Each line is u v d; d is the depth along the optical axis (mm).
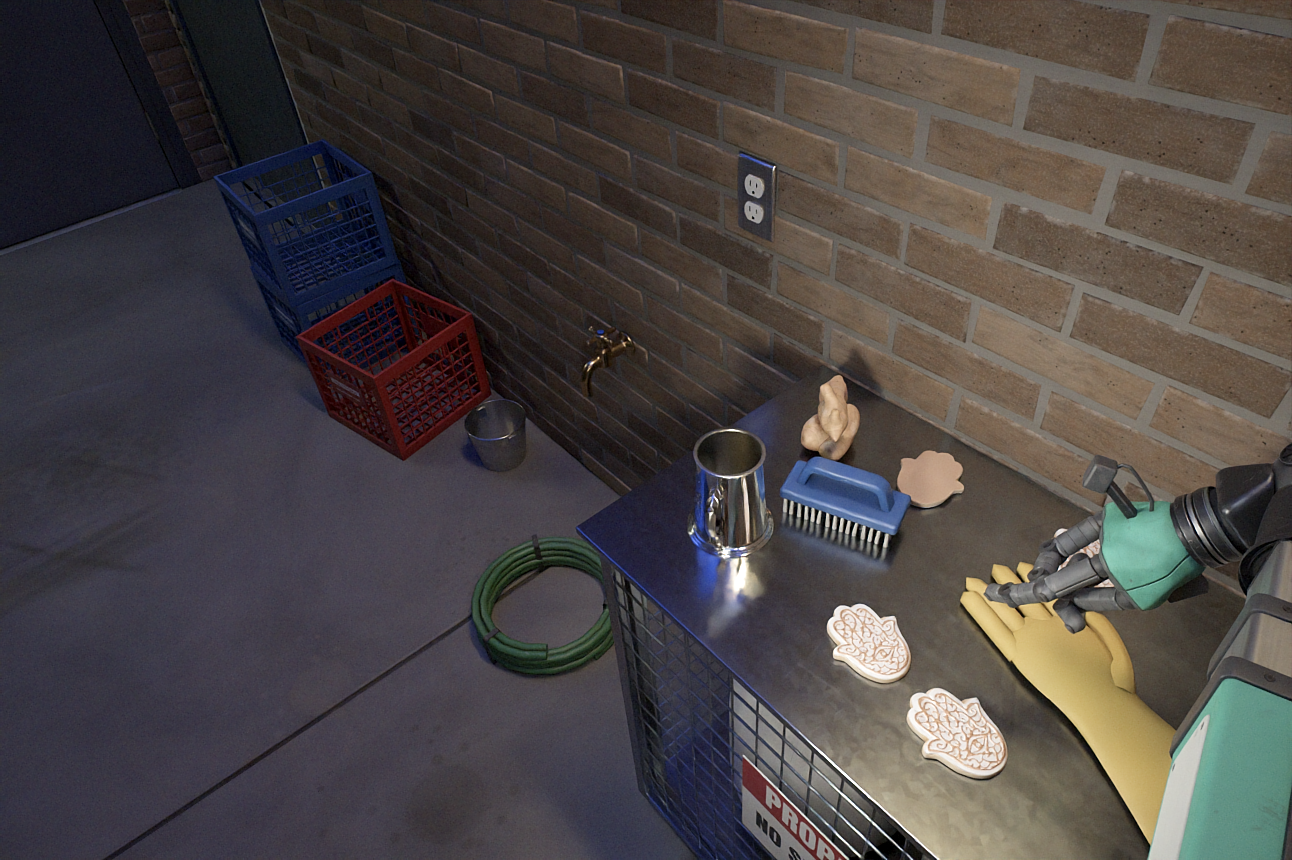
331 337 2730
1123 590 682
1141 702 813
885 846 1394
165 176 3633
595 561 1870
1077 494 1020
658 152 1339
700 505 991
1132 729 790
